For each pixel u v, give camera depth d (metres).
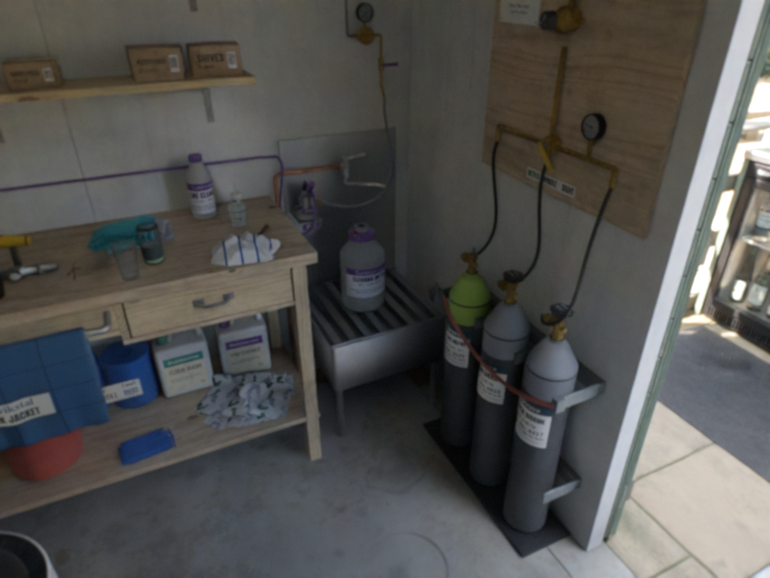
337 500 1.957
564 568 1.737
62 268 1.590
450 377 2.008
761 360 2.654
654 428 2.269
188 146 1.909
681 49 1.104
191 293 1.598
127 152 1.834
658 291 1.306
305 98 2.009
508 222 1.779
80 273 1.564
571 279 1.569
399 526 1.866
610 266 1.425
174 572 1.723
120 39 1.685
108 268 1.537
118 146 1.815
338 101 2.067
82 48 1.654
